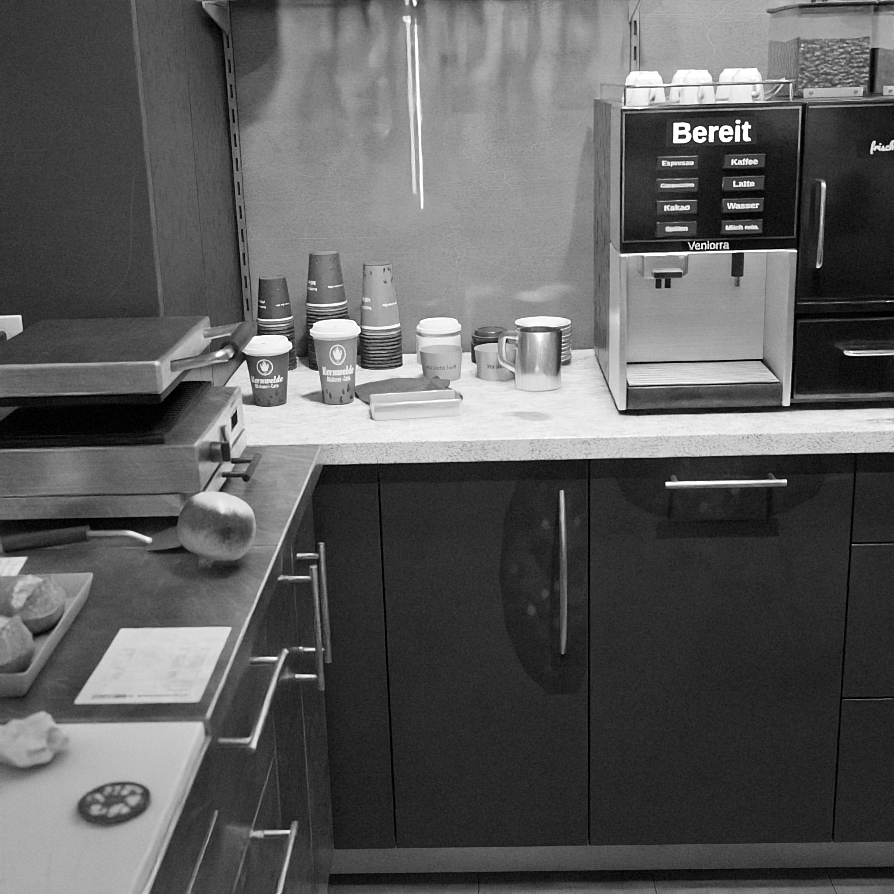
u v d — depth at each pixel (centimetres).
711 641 227.4
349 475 220.2
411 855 249.2
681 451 215.8
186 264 229.4
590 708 231.6
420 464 219.4
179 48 227.8
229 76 267.5
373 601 226.7
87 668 136.4
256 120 270.4
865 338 222.2
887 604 224.7
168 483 175.3
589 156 270.9
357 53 266.1
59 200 205.3
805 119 212.0
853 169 213.9
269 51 266.4
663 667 229.0
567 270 277.7
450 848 248.5
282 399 241.9
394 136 270.6
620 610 226.1
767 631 226.6
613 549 223.0
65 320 201.9
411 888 245.5
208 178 249.6
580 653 228.6
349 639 228.9
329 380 239.2
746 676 229.2
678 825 237.9
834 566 222.9
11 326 210.3
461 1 262.8
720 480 215.0
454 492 220.7
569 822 238.3
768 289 234.3
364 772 236.3
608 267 238.4
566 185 272.7
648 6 262.2
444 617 227.3
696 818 237.5
